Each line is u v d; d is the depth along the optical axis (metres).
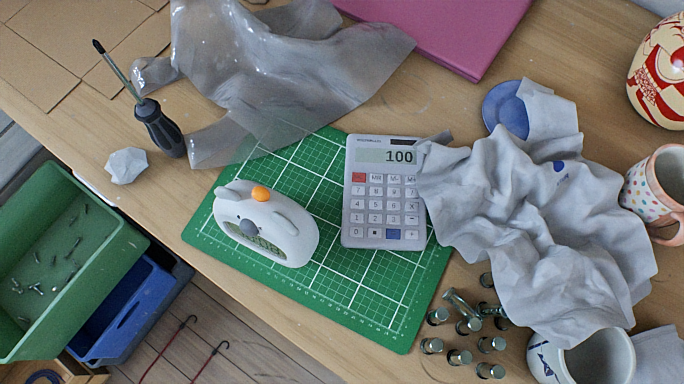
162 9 0.632
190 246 0.484
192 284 1.357
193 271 1.350
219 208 0.412
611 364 0.371
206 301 1.336
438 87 0.571
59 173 1.013
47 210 1.038
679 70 0.453
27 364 1.242
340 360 0.436
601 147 0.535
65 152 0.534
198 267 0.474
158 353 1.272
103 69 0.583
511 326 0.415
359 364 0.434
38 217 1.023
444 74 0.580
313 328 0.449
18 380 1.222
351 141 0.512
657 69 0.475
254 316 1.318
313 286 0.463
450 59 0.572
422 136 0.541
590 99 0.565
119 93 0.570
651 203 0.430
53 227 1.073
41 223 1.041
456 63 0.569
